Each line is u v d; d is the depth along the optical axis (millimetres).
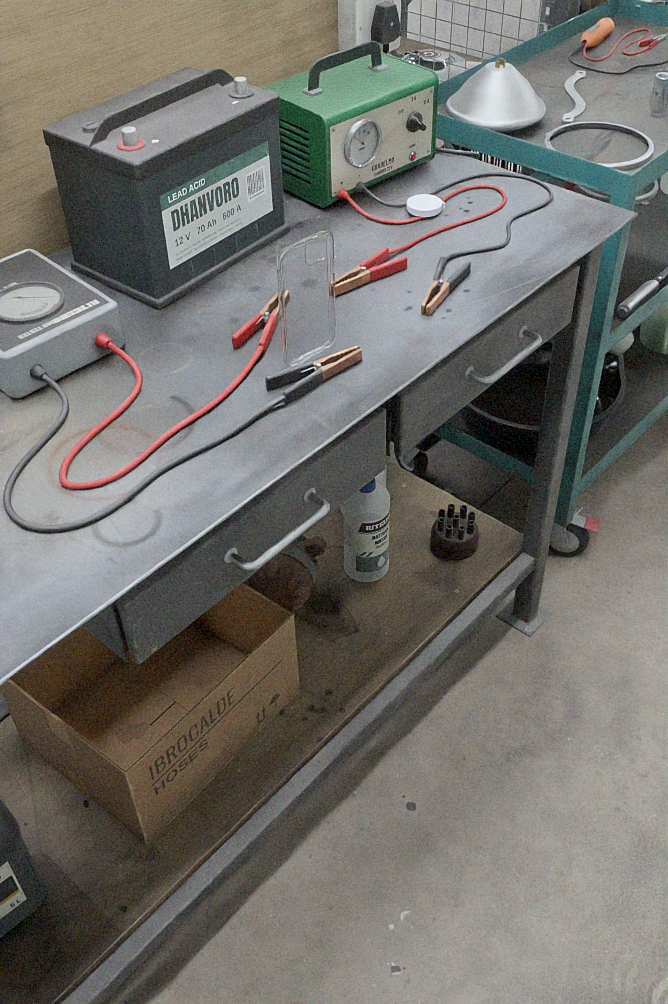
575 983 1537
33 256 1276
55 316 1171
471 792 1779
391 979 1547
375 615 1824
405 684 1712
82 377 1193
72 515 1019
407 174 1571
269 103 1299
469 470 2410
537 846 1702
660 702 1910
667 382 2319
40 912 1432
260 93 1310
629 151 1707
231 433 1100
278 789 1585
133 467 1065
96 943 1398
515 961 1563
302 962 1569
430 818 1744
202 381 1182
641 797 1765
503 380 2331
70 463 1078
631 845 1699
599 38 2062
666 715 1889
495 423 2098
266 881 1667
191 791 1545
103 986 1357
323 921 1615
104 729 1650
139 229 1232
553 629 2046
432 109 1520
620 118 1808
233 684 1507
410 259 1379
